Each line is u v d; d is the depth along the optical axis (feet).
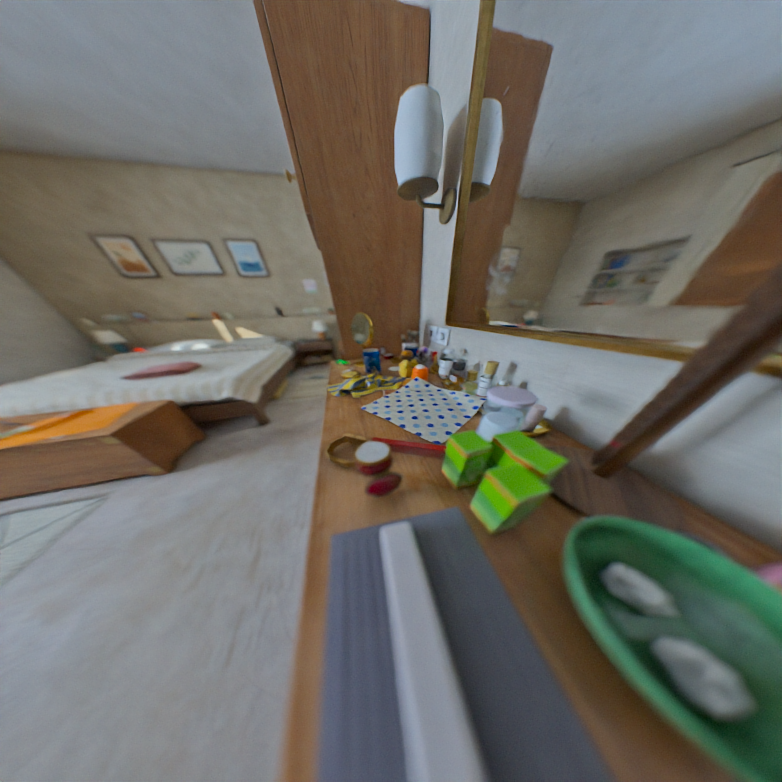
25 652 1.732
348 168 1.961
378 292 2.712
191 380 4.331
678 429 0.795
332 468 1.032
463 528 0.728
